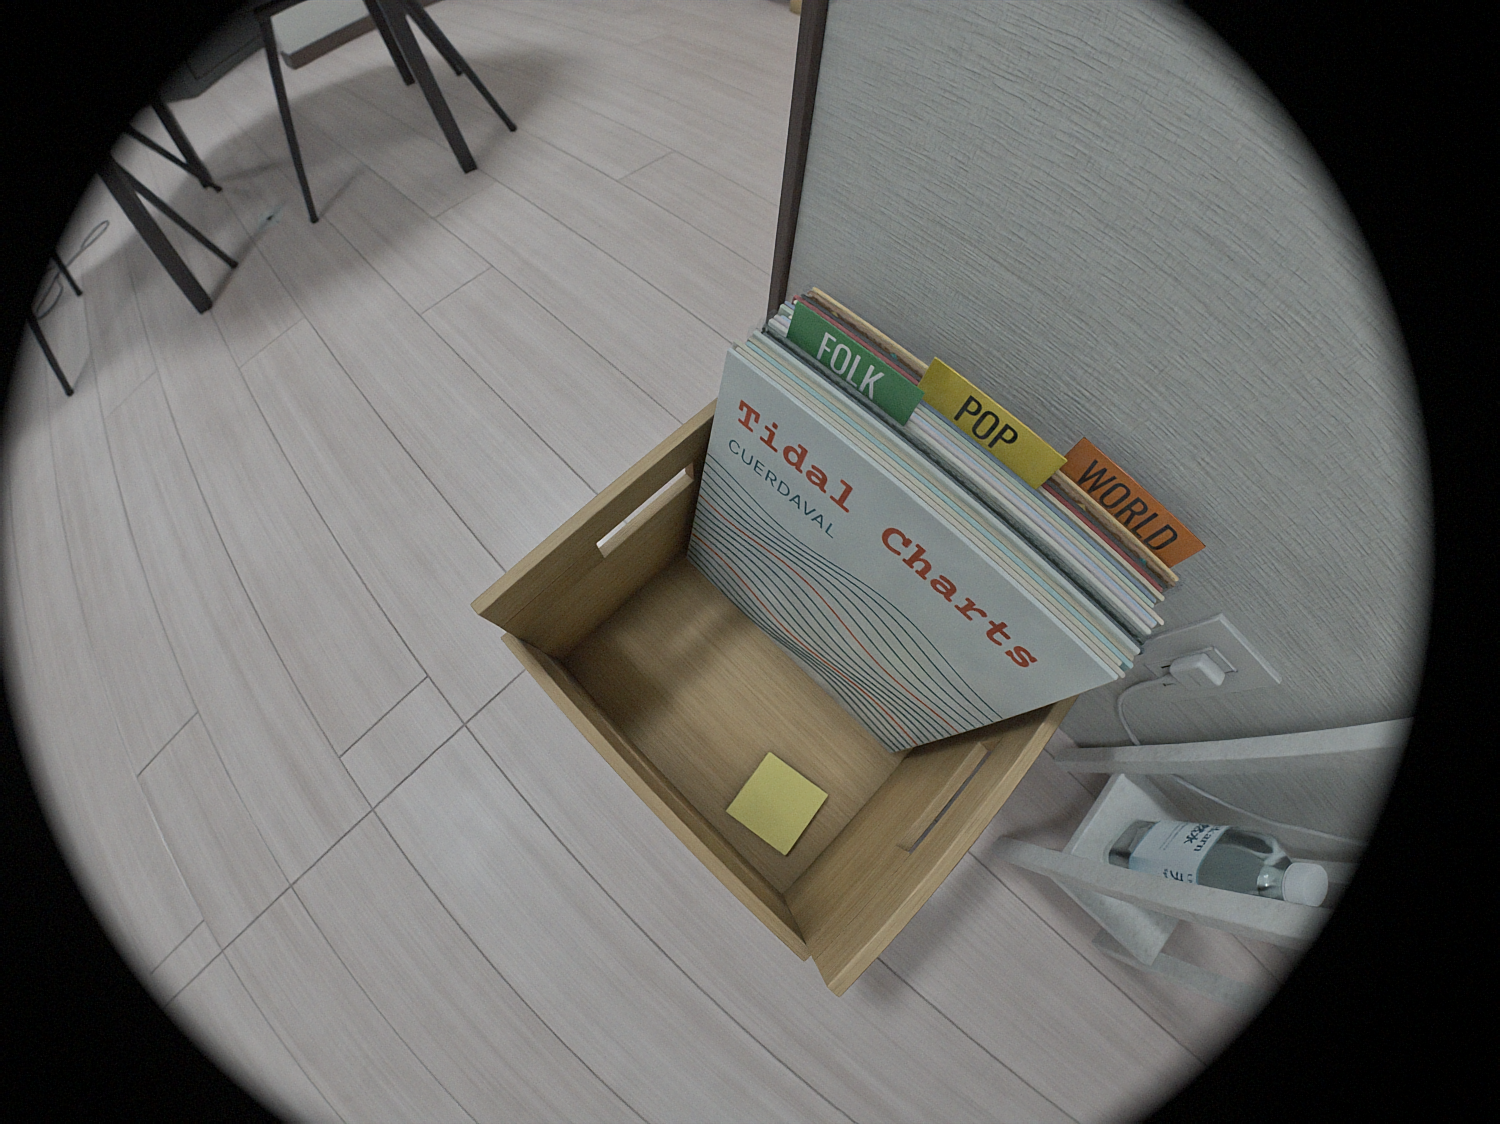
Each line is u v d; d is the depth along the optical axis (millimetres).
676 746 545
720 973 472
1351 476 178
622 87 1044
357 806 524
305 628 597
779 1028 451
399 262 830
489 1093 417
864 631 434
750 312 773
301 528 646
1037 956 468
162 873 475
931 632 369
